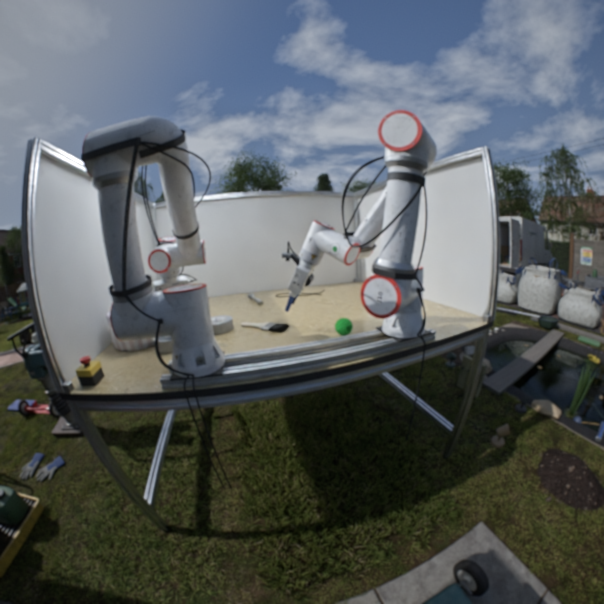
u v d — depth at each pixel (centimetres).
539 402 107.5
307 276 78.9
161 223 152.8
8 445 64.8
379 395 177.7
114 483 82.6
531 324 261.3
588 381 83.6
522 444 86.5
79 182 56.4
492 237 75.0
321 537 69.5
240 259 174.8
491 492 67.1
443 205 101.7
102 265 80.8
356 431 140.4
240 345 81.2
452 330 78.5
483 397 145.6
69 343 53.1
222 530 71.5
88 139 27.6
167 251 65.1
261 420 155.1
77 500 59.2
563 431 75.8
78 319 60.5
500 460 84.1
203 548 59.3
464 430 117.8
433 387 175.8
